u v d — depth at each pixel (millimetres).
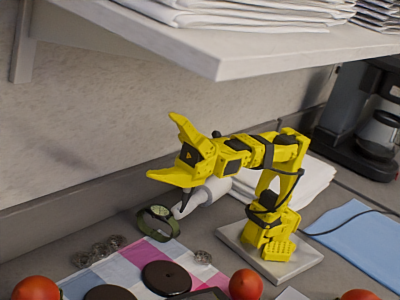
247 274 775
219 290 732
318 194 1284
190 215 1015
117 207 933
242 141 728
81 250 820
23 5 578
